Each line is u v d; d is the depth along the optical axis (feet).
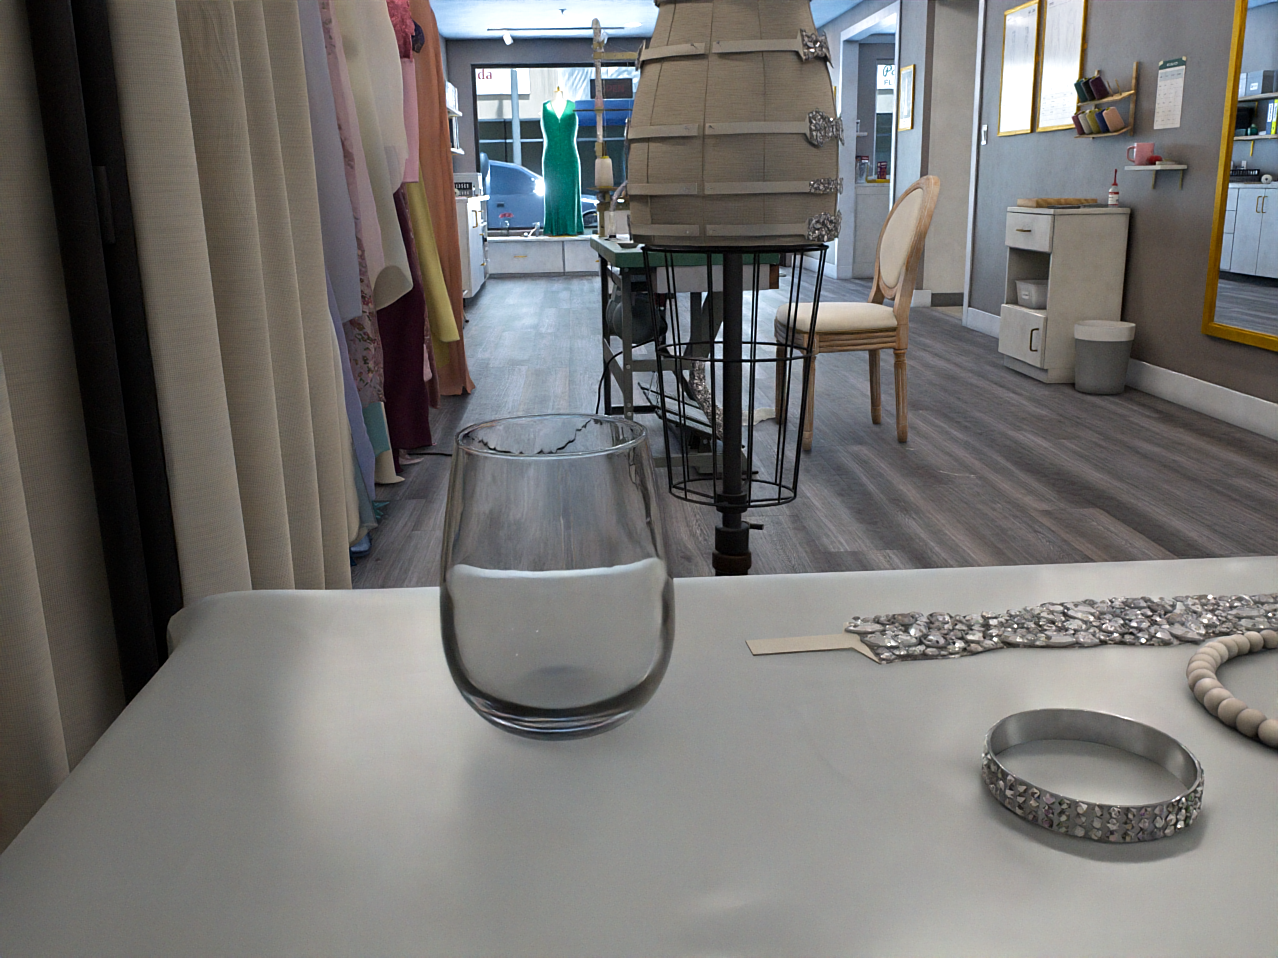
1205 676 1.404
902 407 13.479
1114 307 17.041
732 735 1.344
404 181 13.550
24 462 1.994
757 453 13.199
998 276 22.158
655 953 0.966
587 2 31.108
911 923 0.998
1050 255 18.507
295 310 2.847
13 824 1.947
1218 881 1.047
